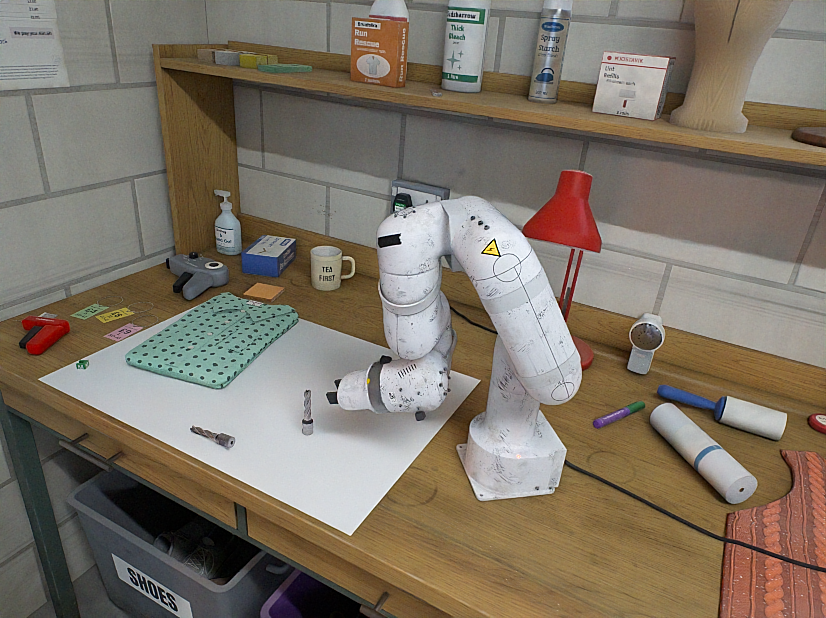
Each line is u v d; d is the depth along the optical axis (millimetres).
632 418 1137
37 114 1303
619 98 1083
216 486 929
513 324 692
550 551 835
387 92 1182
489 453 901
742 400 1127
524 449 910
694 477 998
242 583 1303
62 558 1517
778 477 1014
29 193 1333
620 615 753
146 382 1124
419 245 726
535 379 738
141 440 987
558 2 1107
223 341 1213
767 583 804
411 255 728
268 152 1692
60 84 1325
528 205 1383
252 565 1298
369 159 1543
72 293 1491
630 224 1289
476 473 934
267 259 1579
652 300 1327
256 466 942
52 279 1435
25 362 1158
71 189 1417
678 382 1267
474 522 873
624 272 1334
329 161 1604
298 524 862
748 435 1116
